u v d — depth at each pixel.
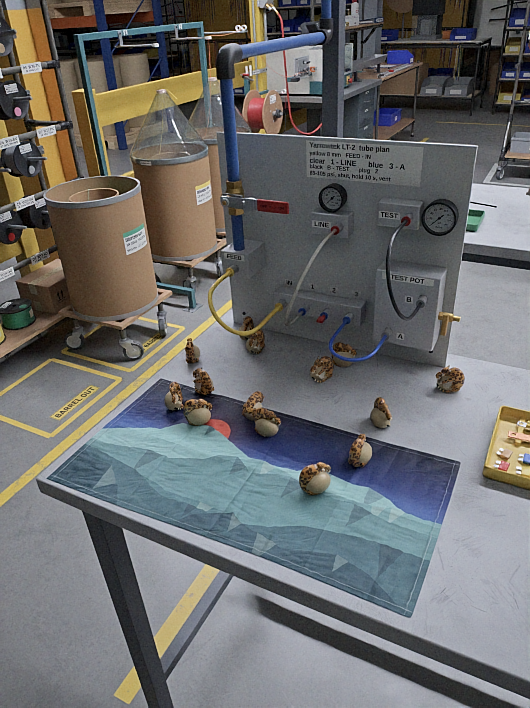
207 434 0.921
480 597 0.649
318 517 0.763
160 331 2.863
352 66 4.746
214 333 1.203
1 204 3.008
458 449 0.862
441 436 0.889
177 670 1.442
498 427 0.894
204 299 3.255
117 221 2.399
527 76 7.230
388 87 8.069
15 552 1.788
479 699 1.341
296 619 1.547
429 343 0.982
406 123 6.324
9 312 2.675
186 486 0.824
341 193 0.945
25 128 3.019
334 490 0.802
